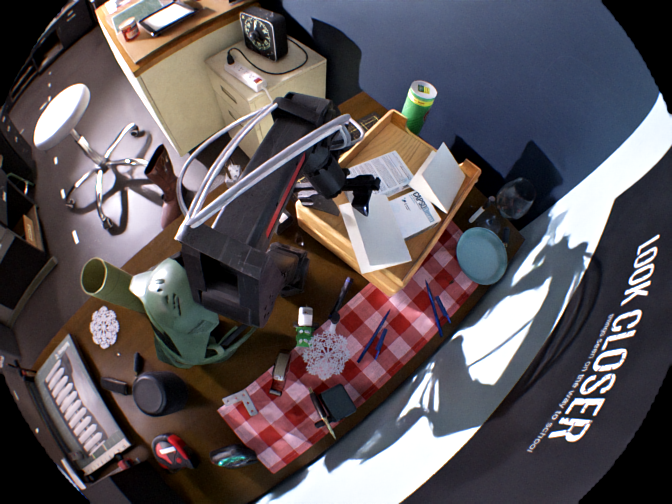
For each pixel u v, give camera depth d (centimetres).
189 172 164.2
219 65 114.8
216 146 170.6
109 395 57.9
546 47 50.8
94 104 186.1
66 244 145.6
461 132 94.6
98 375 59.3
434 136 106.5
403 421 45.8
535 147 74.0
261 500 51.6
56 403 51.3
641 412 8.1
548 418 18.5
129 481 39.7
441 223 69.2
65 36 204.6
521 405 23.8
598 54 39.4
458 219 77.9
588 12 32.7
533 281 50.3
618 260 25.8
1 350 87.2
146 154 168.2
